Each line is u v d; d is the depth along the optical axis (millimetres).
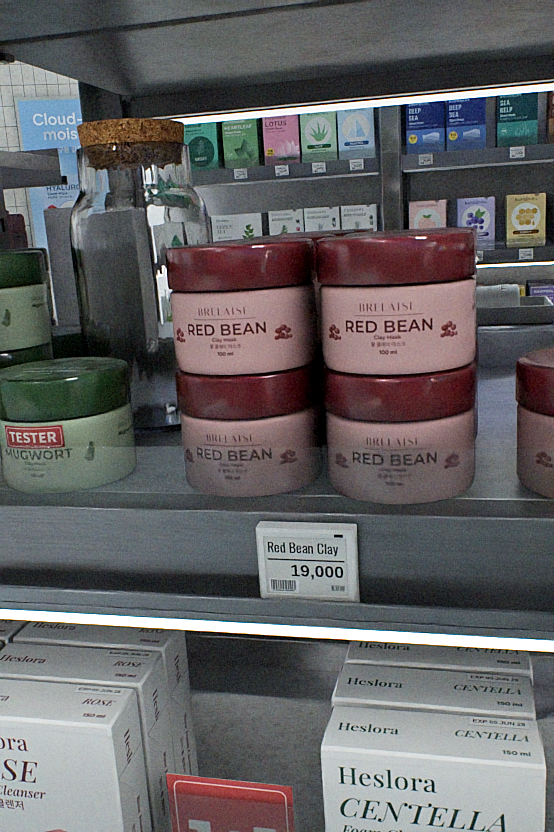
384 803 434
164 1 640
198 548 396
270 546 374
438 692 477
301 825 610
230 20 712
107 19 684
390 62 954
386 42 842
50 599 404
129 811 489
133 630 573
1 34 712
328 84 1031
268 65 927
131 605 394
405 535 370
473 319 380
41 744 477
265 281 378
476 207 2750
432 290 356
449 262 356
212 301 381
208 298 382
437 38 838
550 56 967
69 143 4463
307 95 1040
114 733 469
